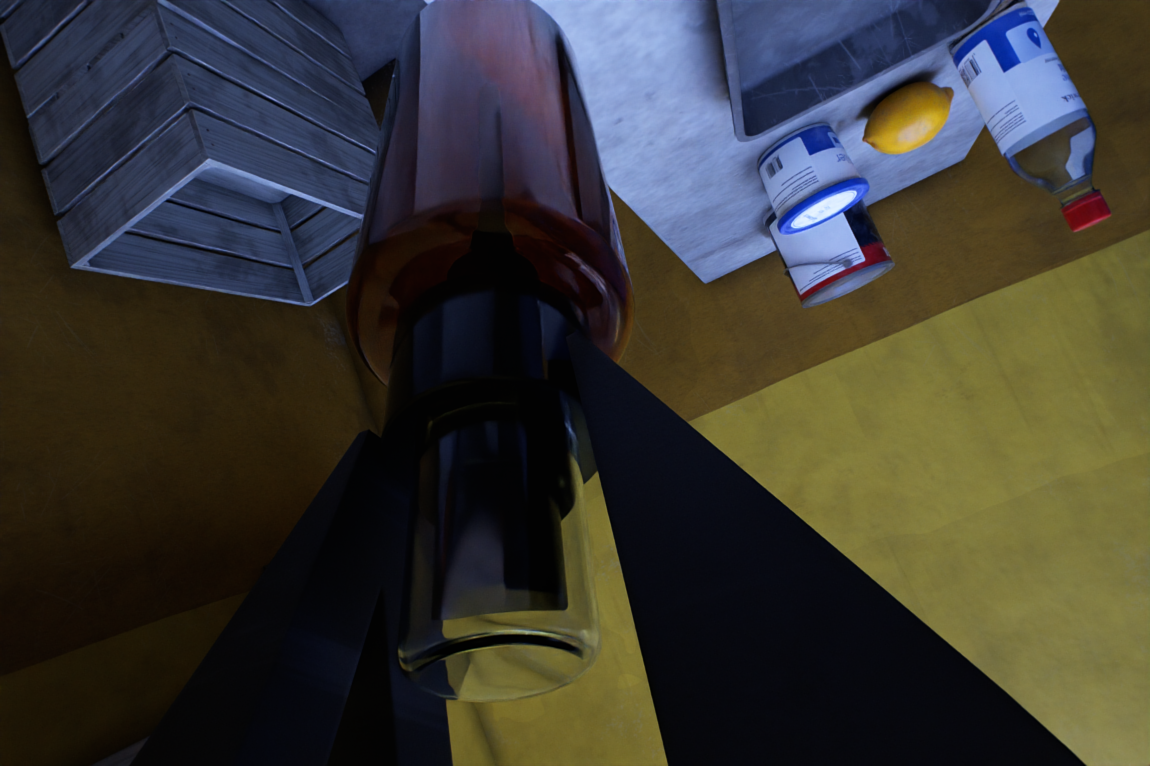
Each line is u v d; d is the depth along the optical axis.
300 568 0.065
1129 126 1.097
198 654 1.003
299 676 0.059
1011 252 1.156
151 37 0.944
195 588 1.041
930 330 1.201
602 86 0.539
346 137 1.265
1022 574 1.152
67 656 0.851
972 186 1.177
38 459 0.914
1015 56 0.633
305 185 1.080
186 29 0.974
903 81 0.753
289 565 0.066
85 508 0.942
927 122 0.740
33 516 0.880
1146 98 1.088
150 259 1.140
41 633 0.836
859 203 0.984
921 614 1.208
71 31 1.011
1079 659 1.123
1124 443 1.100
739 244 1.149
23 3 1.050
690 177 0.787
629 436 0.056
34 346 0.970
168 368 1.159
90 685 0.861
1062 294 1.130
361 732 0.069
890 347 1.225
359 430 1.561
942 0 0.575
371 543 0.073
